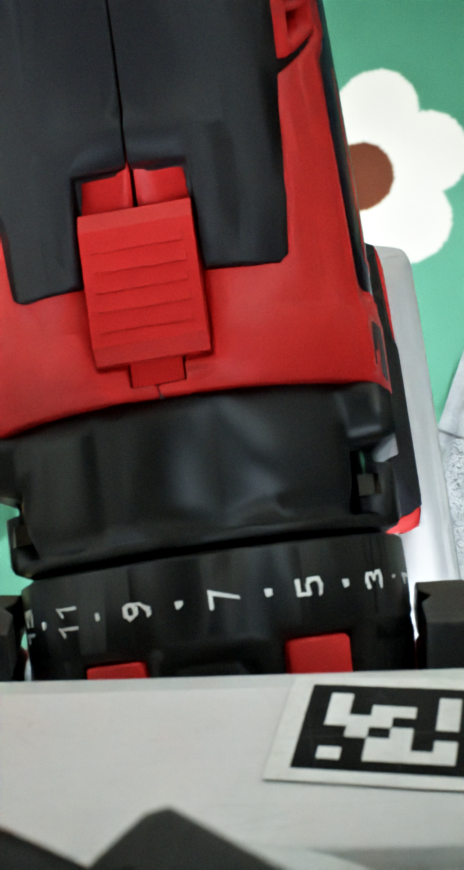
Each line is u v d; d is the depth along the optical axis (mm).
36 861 87
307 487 204
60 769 156
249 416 203
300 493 204
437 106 643
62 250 205
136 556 205
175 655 199
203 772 155
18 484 215
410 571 383
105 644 203
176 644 199
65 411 206
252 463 202
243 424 203
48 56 210
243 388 204
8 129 212
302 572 202
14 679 220
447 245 634
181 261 202
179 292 201
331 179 216
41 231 207
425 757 155
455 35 646
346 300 213
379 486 214
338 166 219
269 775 153
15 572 223
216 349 202
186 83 207
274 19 214
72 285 205
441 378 628
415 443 386
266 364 203
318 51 221
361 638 205
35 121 210
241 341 202
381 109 648
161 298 201
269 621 199
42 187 207
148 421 202
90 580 204
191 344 201
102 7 209
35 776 155
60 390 205
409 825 144
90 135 205
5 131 213
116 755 159
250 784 152
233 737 161
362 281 219
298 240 208
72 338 205
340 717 164
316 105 217
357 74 653
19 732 164
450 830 143
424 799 148
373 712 164
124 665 202
